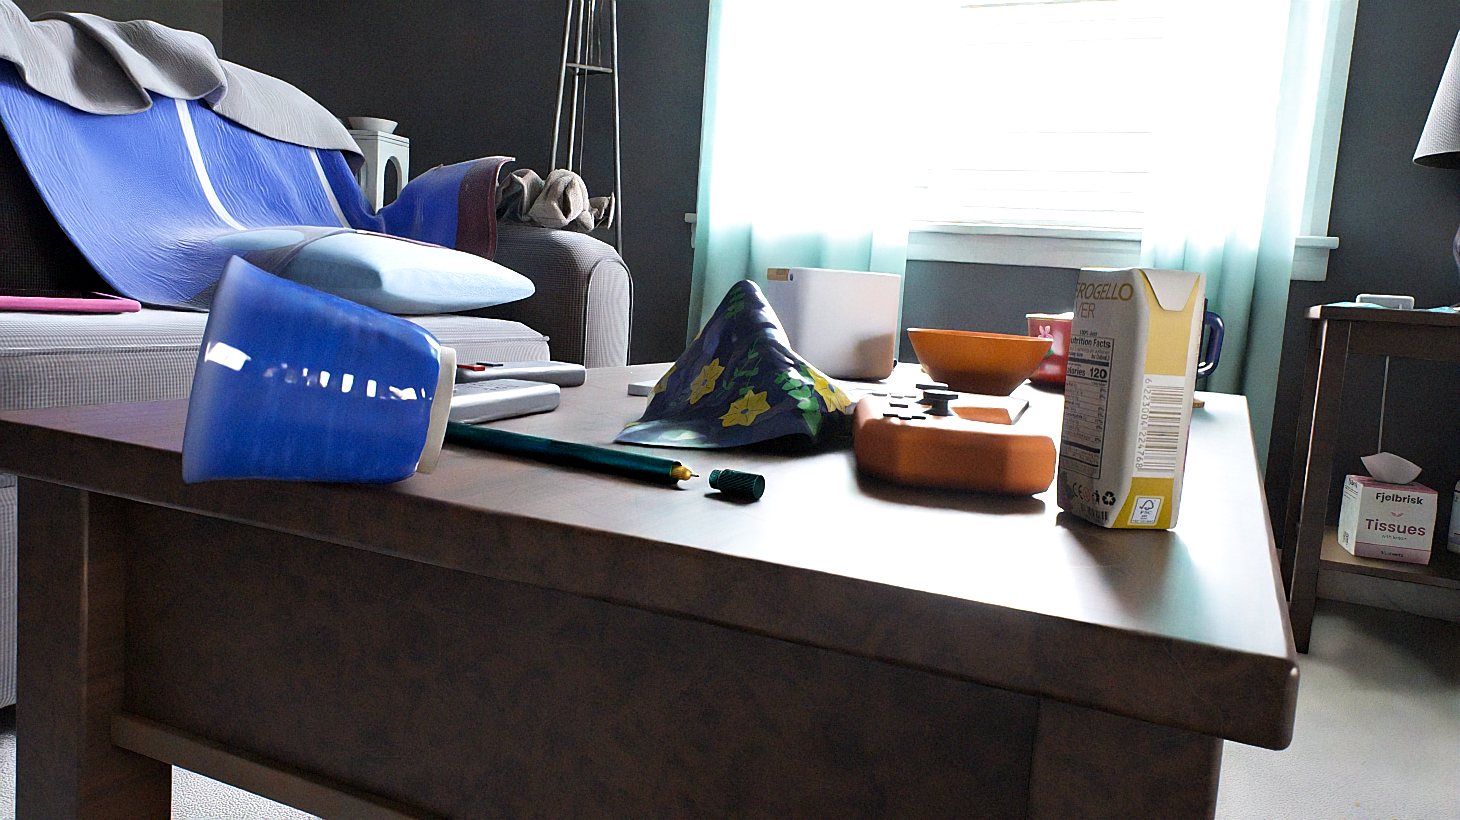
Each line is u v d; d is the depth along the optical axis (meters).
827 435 0.576
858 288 1.044
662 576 0.347
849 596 0.320
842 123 2.419
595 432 0.582
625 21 2.771
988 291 2.419
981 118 2.419
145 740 0.509
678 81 2.717
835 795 0.365
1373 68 2.079
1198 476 0.576
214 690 0.495
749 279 2.594
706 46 2.677
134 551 0.512
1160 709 0.285
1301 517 1.776
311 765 0.471
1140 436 0.411
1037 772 0.315
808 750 0.369
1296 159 2.047
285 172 1.977
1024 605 0.304
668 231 2.758
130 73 1.694
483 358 1.731
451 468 0.449
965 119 2.430
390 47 3.106
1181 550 0.390
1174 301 0.408
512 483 0.427
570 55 2.849
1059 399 1.005
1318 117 2.108
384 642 0.449
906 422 0.478
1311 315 1.898
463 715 0.433
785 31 2.472
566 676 0.410
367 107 3.158
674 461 0.448
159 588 0.507
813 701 0.367
